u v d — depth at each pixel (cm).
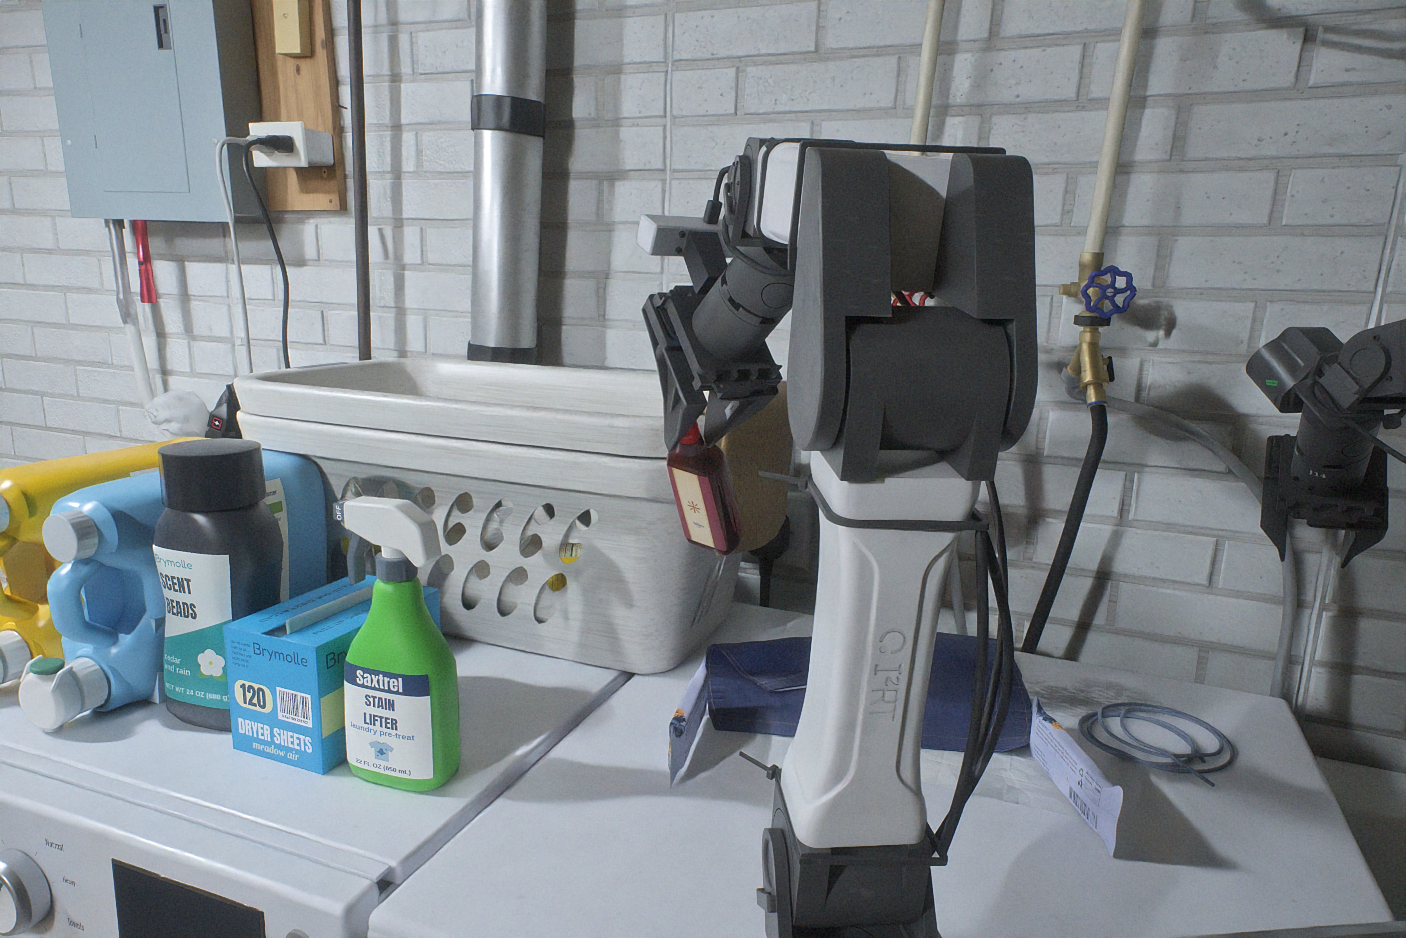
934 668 107.6
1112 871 72.9
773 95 130.4
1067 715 98.0
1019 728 93.6
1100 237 113.3
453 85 149.6
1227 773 87.9
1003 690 44.5
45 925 80.3
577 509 98.3
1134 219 116.4
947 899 68.8
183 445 87.4
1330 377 80.0
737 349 69.7
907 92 123.6
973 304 37.1
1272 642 119.9
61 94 167.2
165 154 160.6
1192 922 67.6
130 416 193.9
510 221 136.9
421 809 78.0
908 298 113.7
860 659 41.4
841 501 38.5
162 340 186.0
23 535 94.1
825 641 43.4
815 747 44.8
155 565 91.3
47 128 186.2
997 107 120.2
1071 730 94.6
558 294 149.7
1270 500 92.7
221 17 154.2
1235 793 84.6
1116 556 124.9
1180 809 81.6
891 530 38.9
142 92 159.7
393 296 162.4
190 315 181.8
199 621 87.7
